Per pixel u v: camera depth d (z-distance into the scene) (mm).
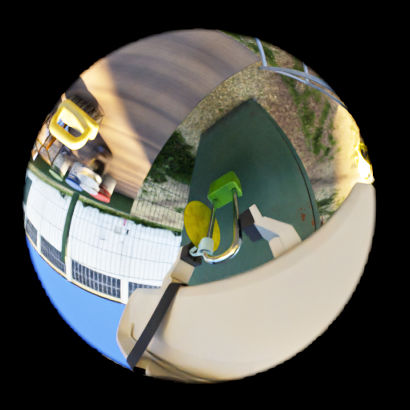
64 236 406
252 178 385
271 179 318
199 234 96
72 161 200
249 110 507
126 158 231
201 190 639
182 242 618
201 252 81
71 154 166
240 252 329
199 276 425
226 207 447
